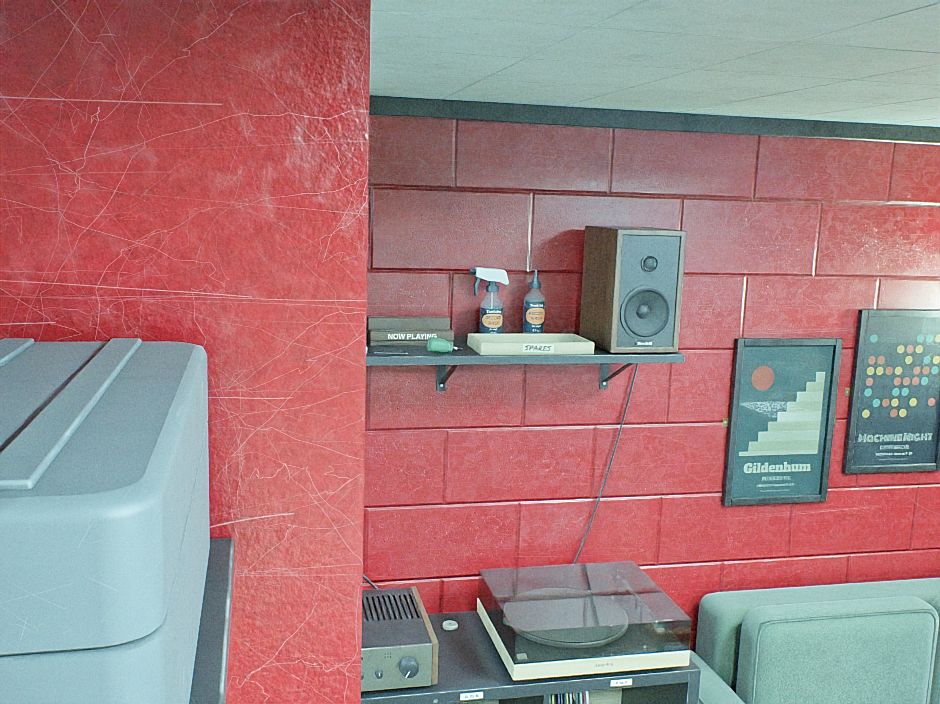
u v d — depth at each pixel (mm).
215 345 551
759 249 2487
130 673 265
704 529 2596
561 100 2159
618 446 2494
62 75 509
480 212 2302
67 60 508
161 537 271
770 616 2342
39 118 510
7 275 520
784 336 2549
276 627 589
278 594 586
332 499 583
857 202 2528
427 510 2404
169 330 544
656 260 2136
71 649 258
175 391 390
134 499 261
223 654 428
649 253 2133
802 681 2352
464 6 1127
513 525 2465
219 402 557
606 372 2445
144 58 516
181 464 337
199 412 443
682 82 1771
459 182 2277
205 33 521
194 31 520
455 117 2241
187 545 365
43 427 315
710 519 2595
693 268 2454
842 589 2619
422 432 2365
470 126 2260
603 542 2533
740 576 2648
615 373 2358
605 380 2425
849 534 2706
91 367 420
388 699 1990
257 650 589
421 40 1389
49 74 507
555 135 2311
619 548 2547
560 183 2335
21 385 392
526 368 2398
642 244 2126
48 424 319
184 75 522
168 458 304
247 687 592
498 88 1964
